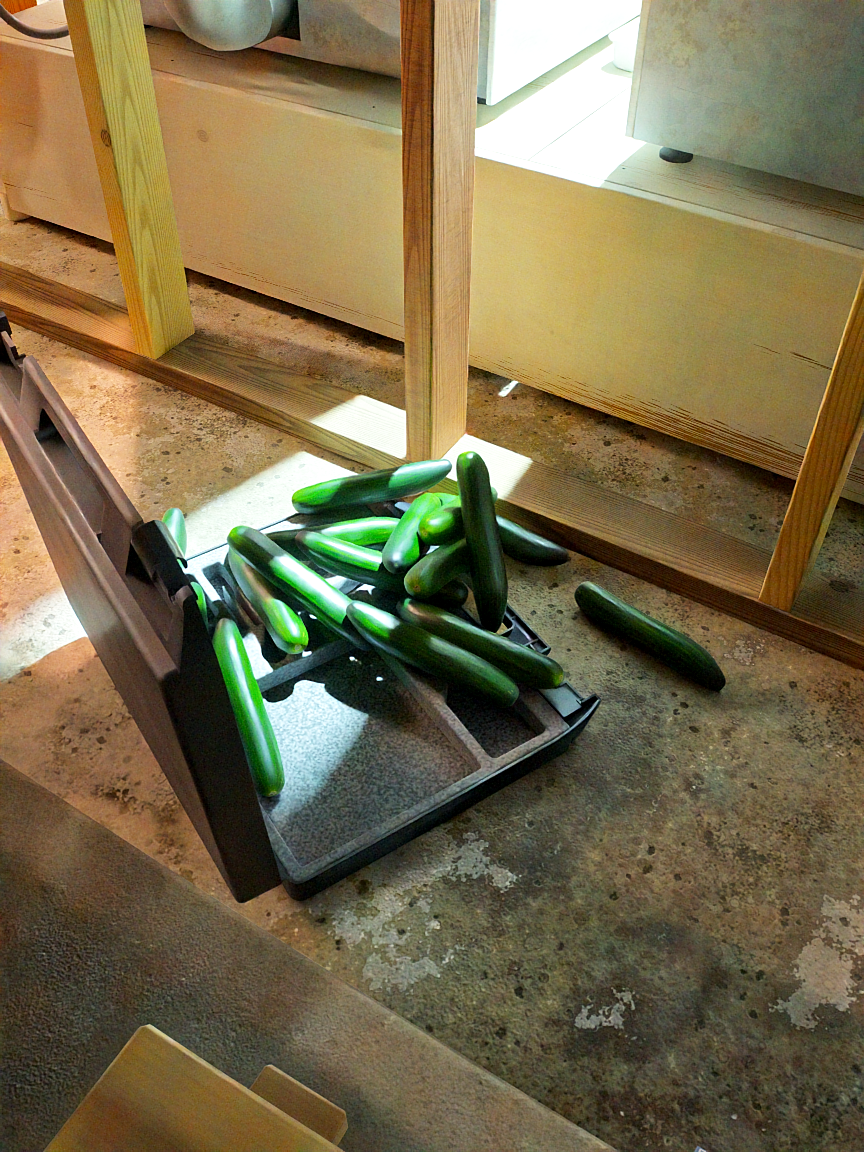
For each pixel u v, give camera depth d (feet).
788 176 3.786
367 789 3.308
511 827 3.259
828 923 3.025
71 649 3.776
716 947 2.974
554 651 3.780
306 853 3.144
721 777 3.392
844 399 3.114
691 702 3.614
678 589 3.965
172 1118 1.275
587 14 4.768
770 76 3.604
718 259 3.882
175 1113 1.280
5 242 6.018
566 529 4.096
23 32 4.988
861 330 2.953
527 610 3.924
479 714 3.522
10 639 3.809
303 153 4.641
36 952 1.970
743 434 4.295
